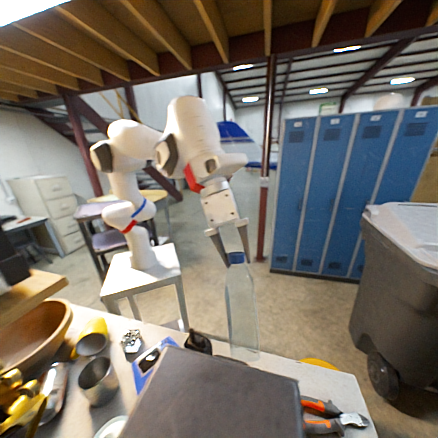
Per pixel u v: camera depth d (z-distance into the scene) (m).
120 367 0.556
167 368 0.250
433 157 1.735
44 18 1.258
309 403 0.441
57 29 1.337
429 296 0.792
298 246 2.071
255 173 12.793
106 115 4.472
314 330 1.572
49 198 2.665
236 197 6.291
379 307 1.113
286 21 1.490
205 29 1.541
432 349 0.893
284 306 1.826
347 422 0.415
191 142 0.322
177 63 1.860
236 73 13.152
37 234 2.983
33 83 2.114
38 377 0.540
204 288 2.120
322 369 0.527
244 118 20.656
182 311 1.039
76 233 3.086
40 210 2.702
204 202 0.352
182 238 3.407
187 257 2.772
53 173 3.220
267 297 1.948
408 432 0.992
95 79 2.048
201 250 2.954
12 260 0.263
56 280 0.298
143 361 0.538
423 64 12.480
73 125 2.520
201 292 2.061
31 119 2.874
